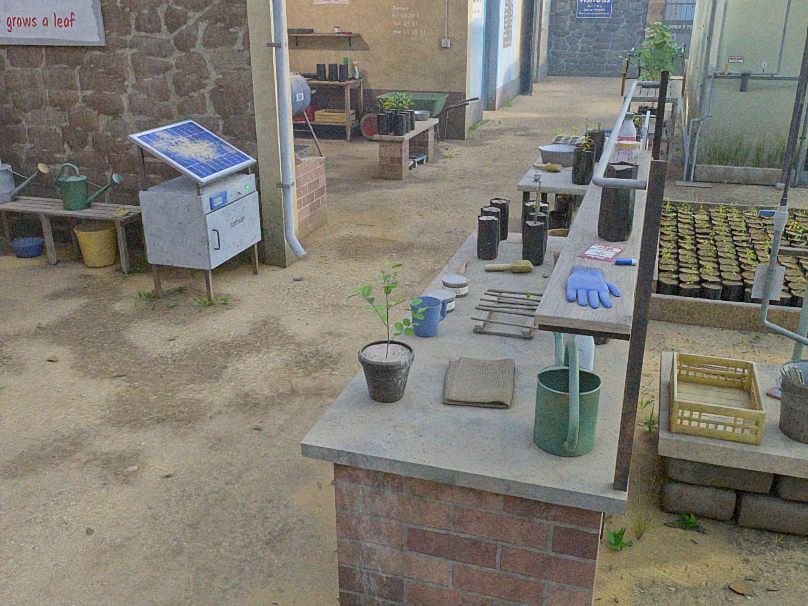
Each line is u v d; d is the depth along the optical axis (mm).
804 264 4888
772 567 2621
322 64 10046
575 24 17609
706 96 7685
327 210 6981
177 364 4097
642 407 3641
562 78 17706
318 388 3840
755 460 2656
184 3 5052
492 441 1874
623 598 2497
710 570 2614
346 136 10213
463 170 8545
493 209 3254
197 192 4604
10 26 5494
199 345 4320
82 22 5304
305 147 9167
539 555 1823
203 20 5058
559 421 1779
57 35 5401
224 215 4825
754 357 4134
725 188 7706
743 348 4239
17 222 6146
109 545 2749
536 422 1841
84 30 5321
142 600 2496
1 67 5676
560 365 1854
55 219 6017
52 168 5859
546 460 1796
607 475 1740
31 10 5395
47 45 5495
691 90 9896
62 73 5533
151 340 4387
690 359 3060
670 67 10457
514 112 12701
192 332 4481
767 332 4416
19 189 5644
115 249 5622
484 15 11332
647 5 17012
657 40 9461
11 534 2811
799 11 7185
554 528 1783
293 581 2572
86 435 3438
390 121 8070
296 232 5611
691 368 3075
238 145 5298
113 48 5328
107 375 3984
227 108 5225
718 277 4716
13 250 5770
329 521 2866
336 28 10154
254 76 5068
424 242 6084
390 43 10150
